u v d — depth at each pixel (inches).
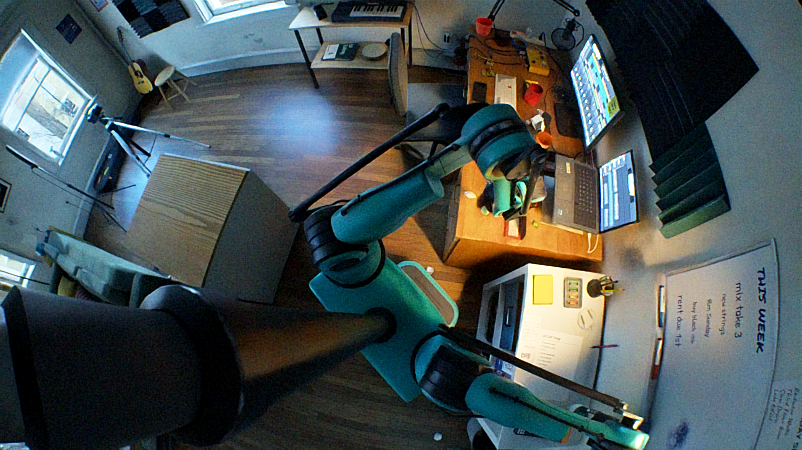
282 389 4.07
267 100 92.48
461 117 16.65
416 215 77.52
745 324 11.79
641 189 33.90
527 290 41.43
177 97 99.54
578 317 39.42
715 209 17.85
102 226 83.90
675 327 22.57
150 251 45.70
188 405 2.14
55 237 50.86
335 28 80.67
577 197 40.40
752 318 11.01
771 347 7.53
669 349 22.57
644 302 30.29
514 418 15.15
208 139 89.75
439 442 61.12
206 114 93.69
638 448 10.58
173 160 51.42
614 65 38.71
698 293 19.84
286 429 63.16
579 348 38.26
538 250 44.47
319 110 89.18
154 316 2.33
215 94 96.61
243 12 71.49
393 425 63.04
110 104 84.51
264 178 83.19
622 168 35.36
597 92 38.01
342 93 90.75
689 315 20.62
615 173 36.86
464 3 64.56
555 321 39.82
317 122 87.77
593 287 40.65
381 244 28.88
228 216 47.27
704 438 11.58
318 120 87.98
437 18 72.12
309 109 89.61
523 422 15.03
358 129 86.02
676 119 23.83
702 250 20.41
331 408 64.78
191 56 90.51
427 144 83.36
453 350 18.62
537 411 14.81
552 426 14.20
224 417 2.49
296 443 61.97
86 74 62.38
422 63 92.20
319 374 6.36
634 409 25.37
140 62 80.33
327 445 61.80
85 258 47.59
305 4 70.36
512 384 16.68
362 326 12.26
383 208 18.56
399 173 81.12
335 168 82.60
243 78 97.63
